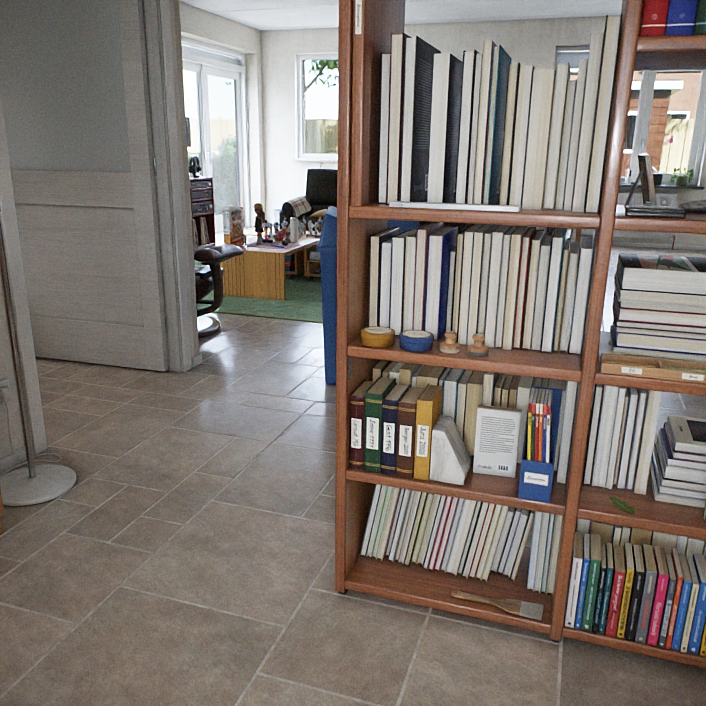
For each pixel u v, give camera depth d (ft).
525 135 4.687
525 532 5.740
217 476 8.081
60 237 11.564
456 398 5.729
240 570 6.299
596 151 4.456
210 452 8.701
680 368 4.712
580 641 5.448
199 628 5.537
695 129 26.246
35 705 4.760
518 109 4.654
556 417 5.299
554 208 4.857
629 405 5.112
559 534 5.544
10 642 5.355
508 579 5.922
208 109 28.078
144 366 11.769
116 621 5.605
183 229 11.280
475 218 4.661
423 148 5.185
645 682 5.038
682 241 27.094
